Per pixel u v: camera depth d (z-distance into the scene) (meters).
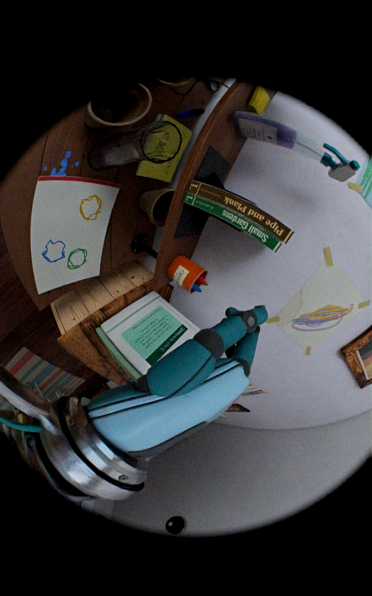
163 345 0.424
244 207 0.157
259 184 0.210
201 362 0.054
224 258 0.385
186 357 0.055
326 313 0.264
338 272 0.198
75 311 0.342
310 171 0.109
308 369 0.380
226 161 0.168
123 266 0.560
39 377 0.689
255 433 1.057
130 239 0.373
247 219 0.178
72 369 1.335
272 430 0.901
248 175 0.207
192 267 0.332
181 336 0.471
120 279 0.506
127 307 0.462
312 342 0.330
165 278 0.373
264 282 0.352
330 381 0.321
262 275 0.345
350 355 0.220
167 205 0.324
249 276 0.370
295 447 0.472
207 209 0.190
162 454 1.921
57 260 0.189
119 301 0.431
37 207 0.068
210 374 0.056
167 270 0.352
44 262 0.156
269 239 0.165
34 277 0.147
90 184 0.137
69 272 0.241
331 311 0.251
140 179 0.227
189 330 0.499
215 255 0.397
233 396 0.052
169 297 0.613
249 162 0.180
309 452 0.306
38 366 0.671
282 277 0.312
